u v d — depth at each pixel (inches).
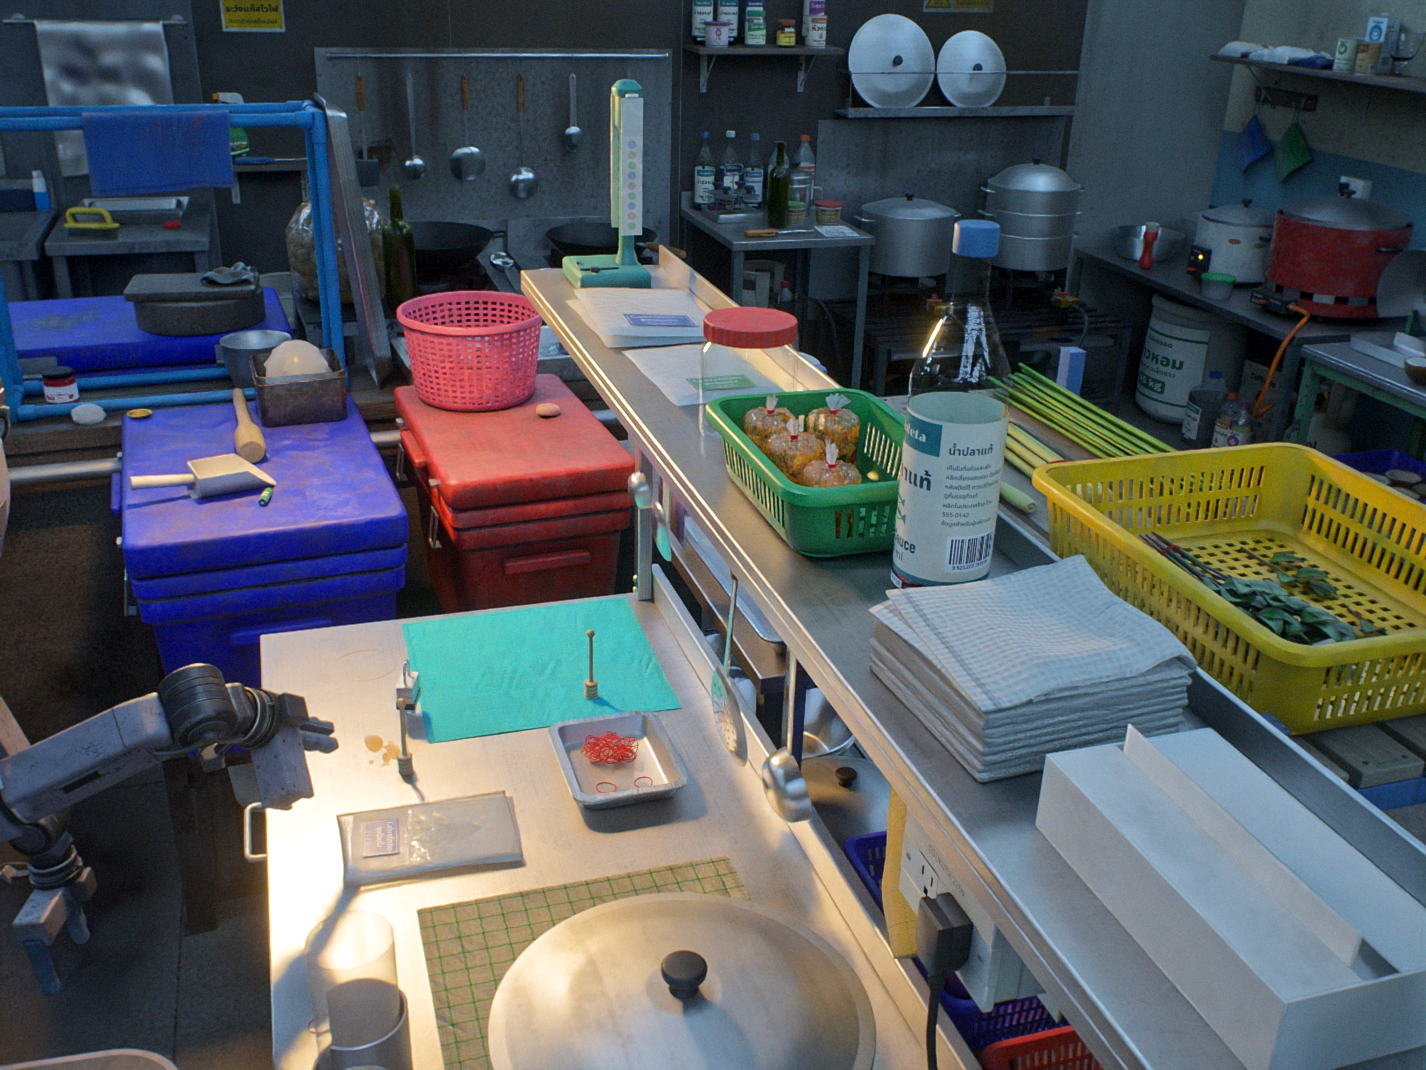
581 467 100.82
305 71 184.37
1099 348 241.38
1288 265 189.07
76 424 112.82
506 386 110.86
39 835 73.27
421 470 108.98
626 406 58.09
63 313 130.54
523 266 192.69
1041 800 30.96
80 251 163.99
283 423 106.70
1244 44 213.06
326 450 102.41
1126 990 26.55
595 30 193.64
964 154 218.34
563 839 66.18
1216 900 26.06
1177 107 226.78
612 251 187.83
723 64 201.07
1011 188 207.50
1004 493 57.42
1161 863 27.06
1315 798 31.98
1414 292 176.88
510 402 111.90
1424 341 174.89
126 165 107.54
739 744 65.04
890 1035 55.03
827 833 63.98
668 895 50.39
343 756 72.18
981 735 32.76
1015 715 32.40
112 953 102.93
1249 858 26.84
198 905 104.70
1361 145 202.44
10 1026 95.93
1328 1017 24.13
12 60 173.42
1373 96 199.33
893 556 41.26
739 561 45.05
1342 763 40.27
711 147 205.54
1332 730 41.58
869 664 37.77
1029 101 218.24
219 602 89.99
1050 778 30.48
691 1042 42.36
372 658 81.80
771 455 49.06
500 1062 42.79
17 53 173.28
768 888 63.24
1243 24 223.94
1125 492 52.89
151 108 113.41
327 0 181.70
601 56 192.51
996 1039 69.58
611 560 105.86
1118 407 214.85
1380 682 40.65
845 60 206.40
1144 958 27.39
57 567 116.19
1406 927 25.50
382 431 119.55
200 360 125.30
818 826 64.46
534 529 101.50
